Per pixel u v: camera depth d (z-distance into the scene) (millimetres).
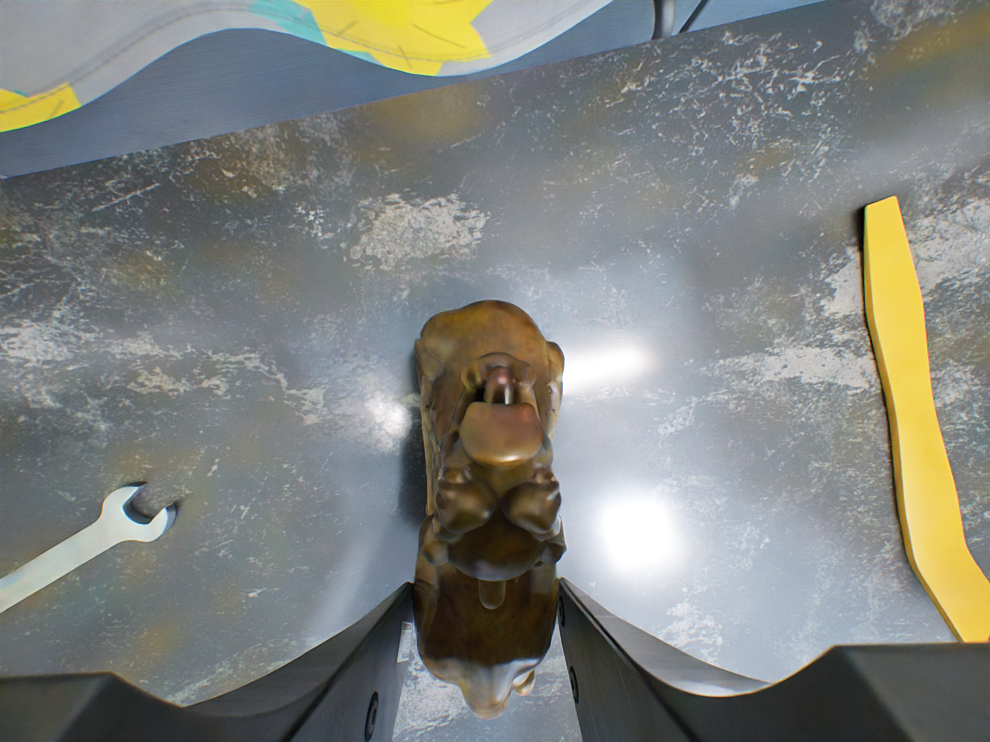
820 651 169
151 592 149
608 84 129
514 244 136
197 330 135
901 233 138
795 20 129
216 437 141
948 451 157
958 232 143
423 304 137
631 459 151
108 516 139
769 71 131
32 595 147
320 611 154
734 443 152
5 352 133
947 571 159
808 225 140
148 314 133
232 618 153
